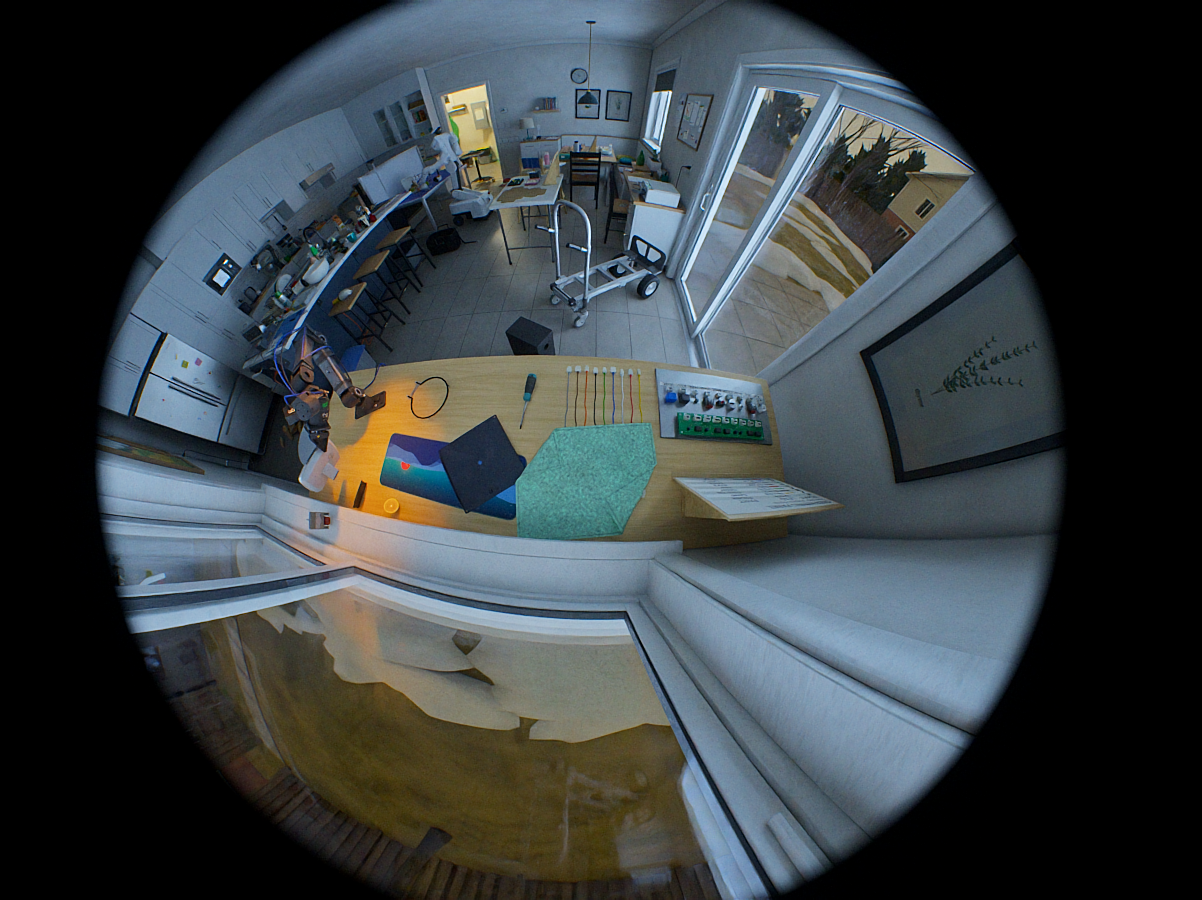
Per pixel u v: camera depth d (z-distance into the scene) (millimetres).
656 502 703
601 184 2881
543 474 713
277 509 535
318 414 466
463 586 511
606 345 1839
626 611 464
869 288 315
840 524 497
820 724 55
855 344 427
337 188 1517
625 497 685
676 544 570
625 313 1937
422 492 691
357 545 536
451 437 740
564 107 1630
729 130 578
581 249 1149
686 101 688
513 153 2475
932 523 192
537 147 2253
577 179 2100
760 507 437
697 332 1784
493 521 679
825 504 419
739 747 92
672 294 2034
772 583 285
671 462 734
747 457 743
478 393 781
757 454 746
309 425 452
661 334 1887
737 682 161
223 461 1074
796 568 327
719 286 1306
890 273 228
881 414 367
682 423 739
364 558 517
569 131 2105
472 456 723
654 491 711
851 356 451
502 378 795
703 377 801
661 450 743
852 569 237
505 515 684
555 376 799
